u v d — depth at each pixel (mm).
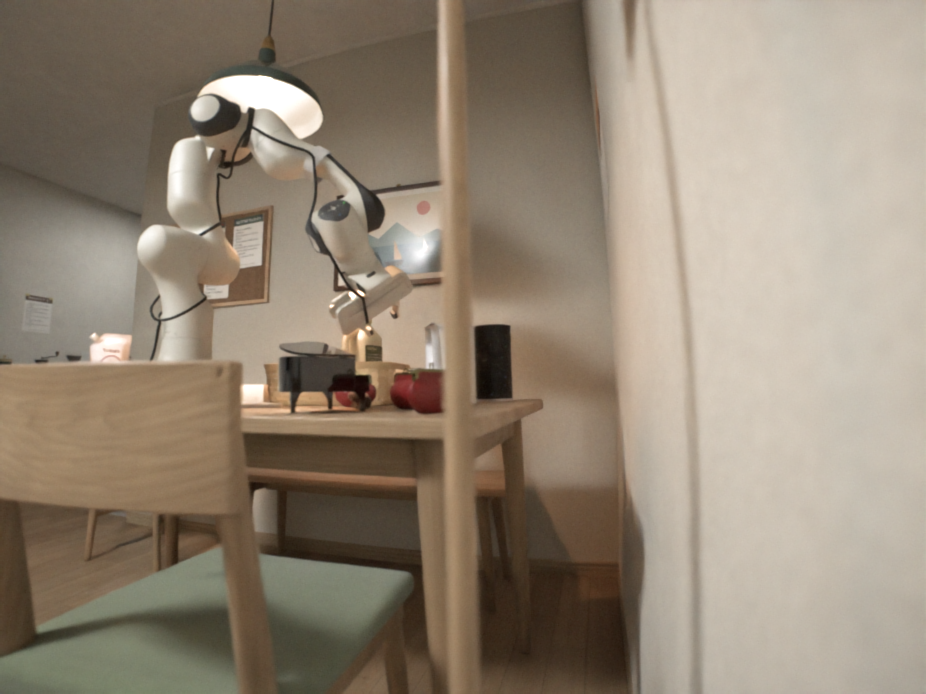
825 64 120
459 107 316
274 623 562
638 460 835
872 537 111
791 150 146
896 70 94
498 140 2064
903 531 99
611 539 1751
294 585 682
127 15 2031
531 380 1909
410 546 1967
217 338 2370
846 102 112
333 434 658
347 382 795
